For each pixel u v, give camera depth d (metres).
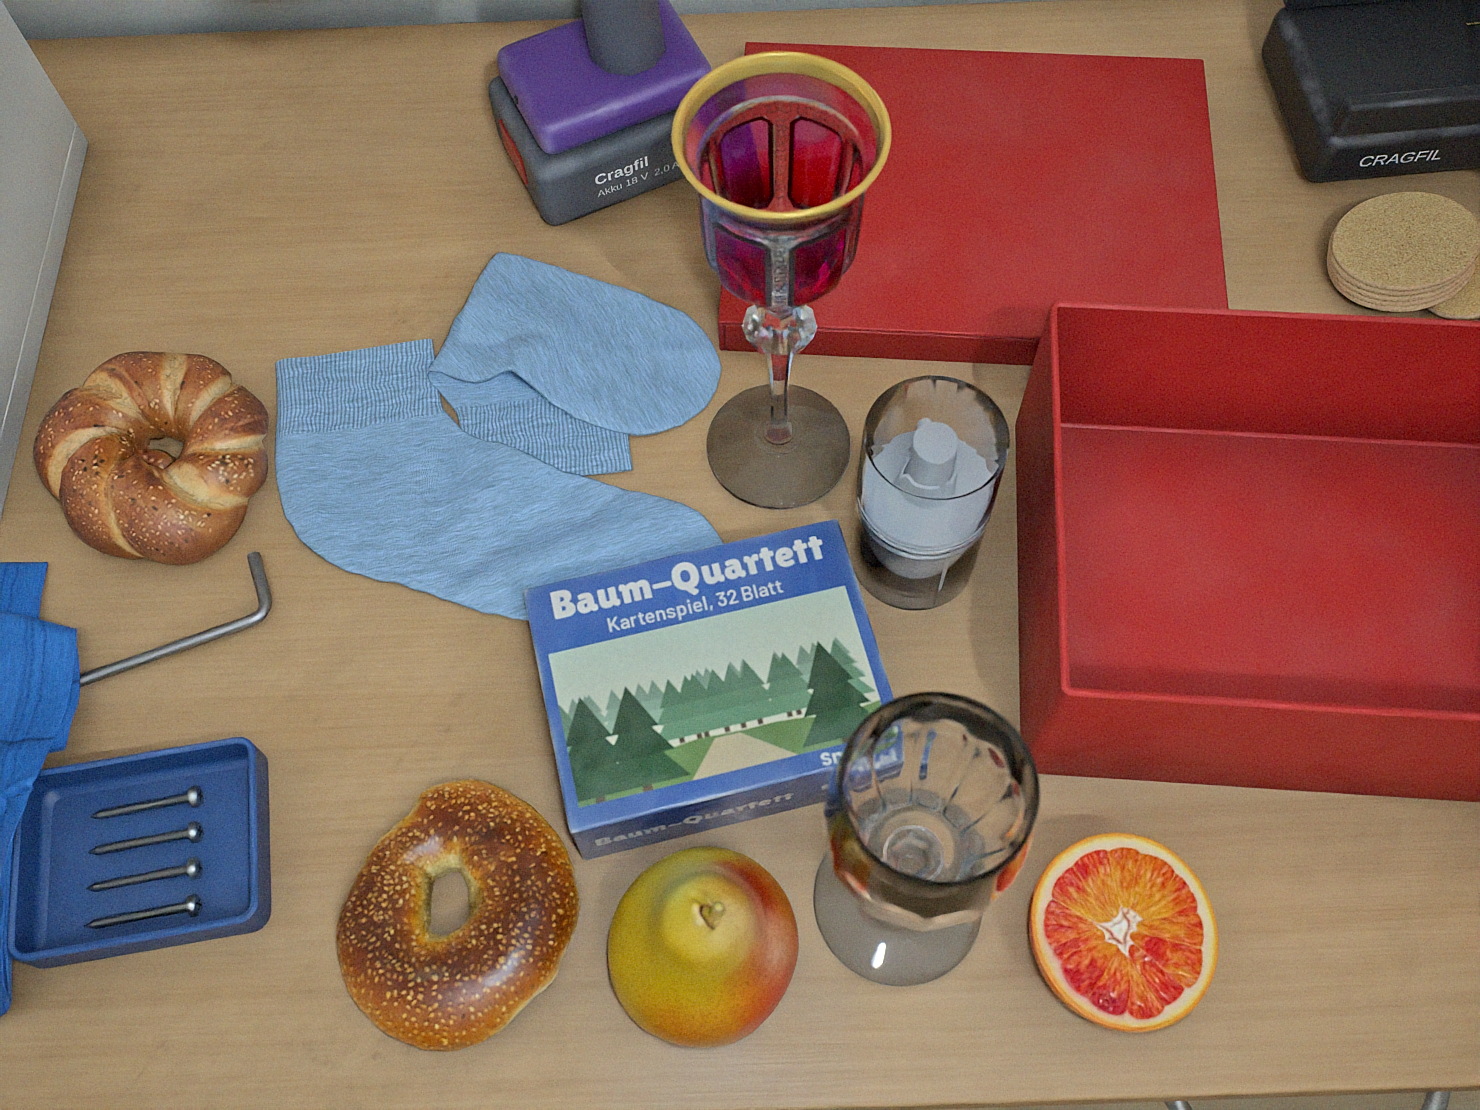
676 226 0.741
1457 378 0.621
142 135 0.777
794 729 0.567
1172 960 0.530
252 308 0.723
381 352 0.706
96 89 0.793
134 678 0.631
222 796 0.603
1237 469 0.664
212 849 0.593
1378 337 0.599
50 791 0.603
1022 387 0.692
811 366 0.700
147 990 0.570
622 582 0.598
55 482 0.654
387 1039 0.560
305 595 0.648
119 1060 0.558
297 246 0.740
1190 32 0.796
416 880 0.566
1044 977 0.535
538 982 0.548
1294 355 0.614
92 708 0.625
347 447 0.681
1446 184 0.743
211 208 0.753
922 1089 0.547
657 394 0.691
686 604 0.593
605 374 0.695
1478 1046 0.550
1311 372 0.625
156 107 0.786
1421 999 0.559
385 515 0.663
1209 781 0.593
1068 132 0.732
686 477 0.673
